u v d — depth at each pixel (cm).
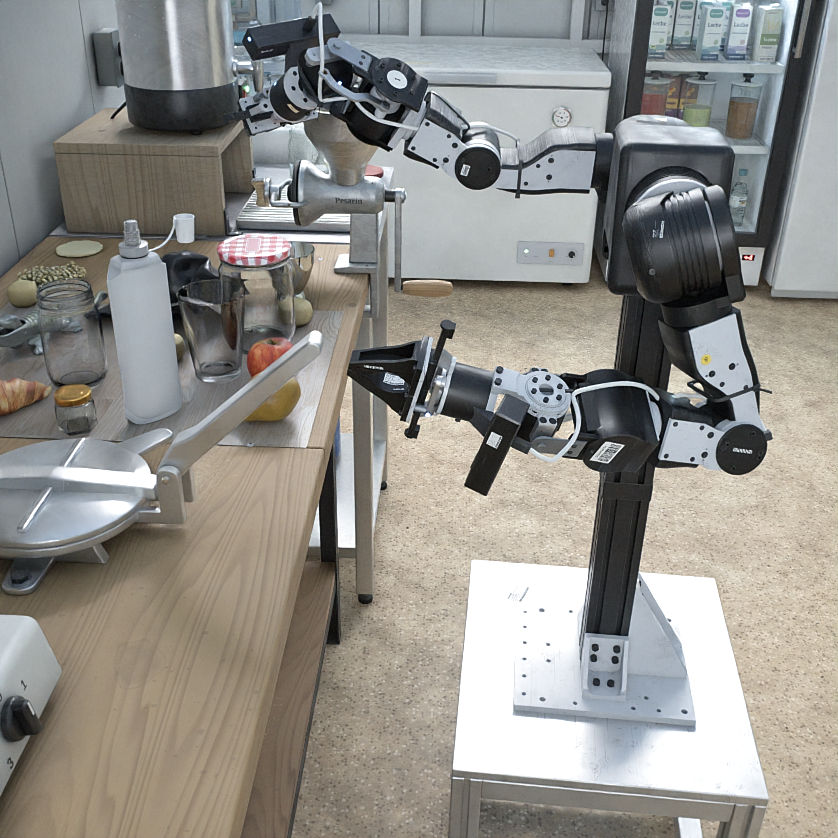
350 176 160.6
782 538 251.2
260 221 186.9
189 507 106.4
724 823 129.6
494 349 347.9
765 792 123.9
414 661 210.5
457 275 394.4
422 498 265.1
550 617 151.2
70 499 99.0
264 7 409.5
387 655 212.0
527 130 365.0
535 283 404.1
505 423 90.9
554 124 362.3
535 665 142.0
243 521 104.3
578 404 101.1
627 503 126.6
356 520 214.9
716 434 100.3
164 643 87.8
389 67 116.5
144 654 86.5
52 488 100.0
